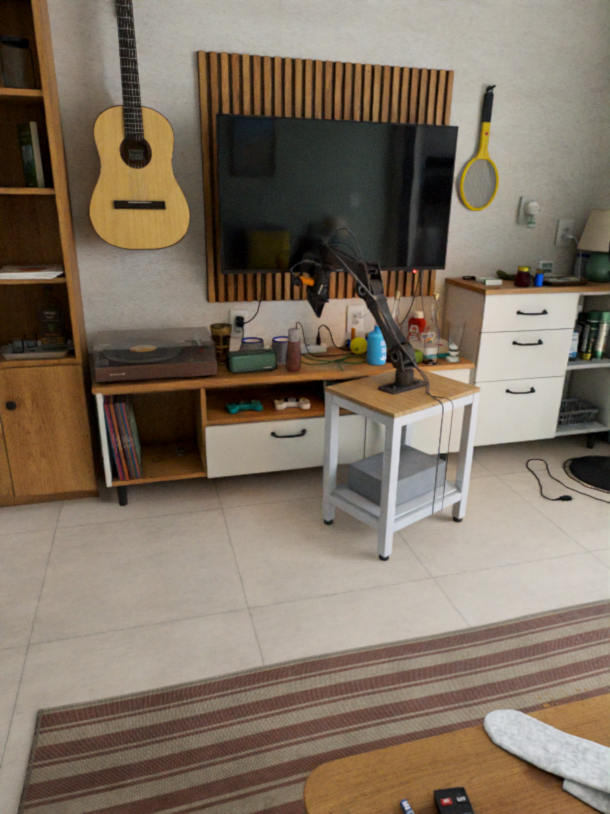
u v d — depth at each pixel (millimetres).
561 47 2520
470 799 803
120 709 1423
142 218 2160
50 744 1331
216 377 2229
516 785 823
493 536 2185
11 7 1964
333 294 2595
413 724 1399
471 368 2482
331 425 2087
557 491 2524
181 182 2299
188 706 1436
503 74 2493
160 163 2123
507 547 2119
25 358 2125
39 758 1298
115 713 1412
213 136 2251
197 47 2159
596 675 1552
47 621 1716
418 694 1483
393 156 2309
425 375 2053
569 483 2596
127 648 1622
